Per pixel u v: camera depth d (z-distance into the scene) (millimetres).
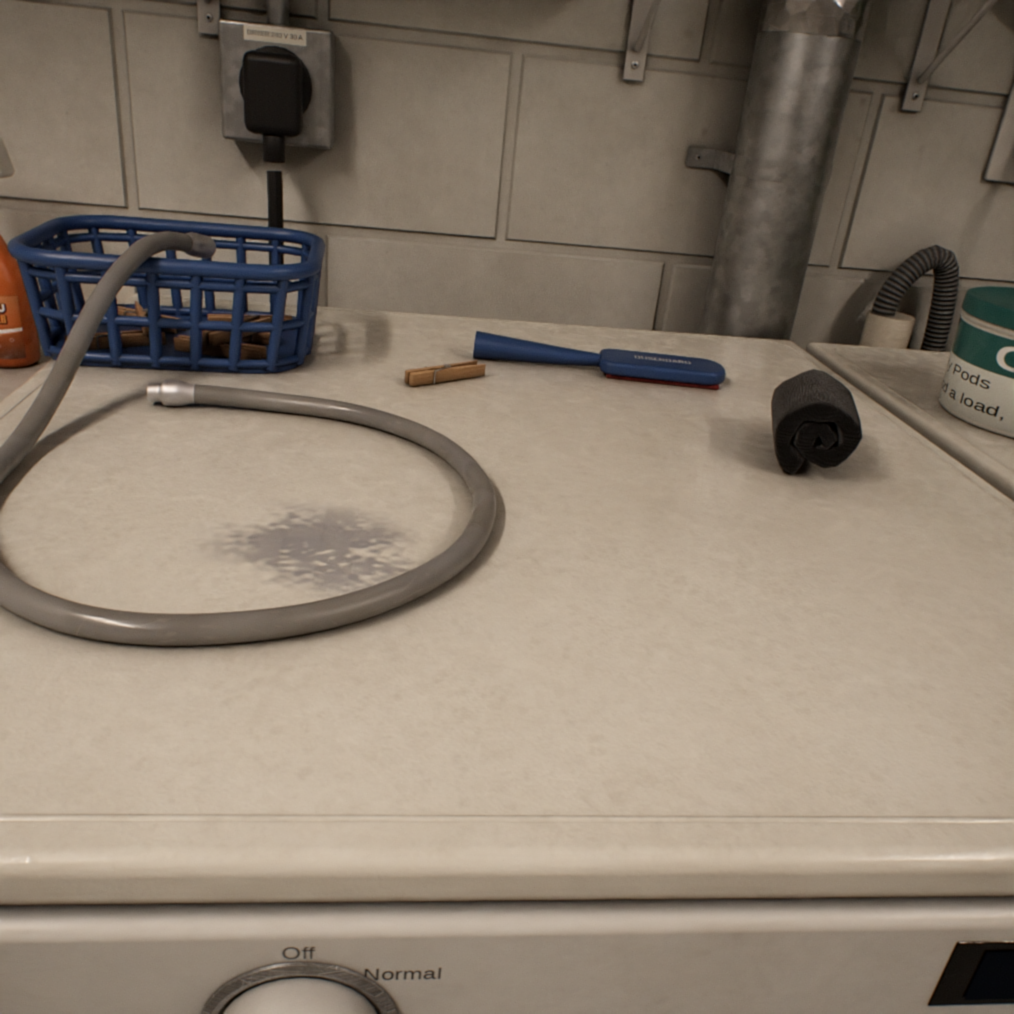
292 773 305
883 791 325
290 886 275
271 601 399
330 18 899
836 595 454
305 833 282
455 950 289
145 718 322
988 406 720
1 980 277
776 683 380
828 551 499
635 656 388
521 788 309
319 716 332
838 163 1008
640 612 421
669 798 311
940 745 352
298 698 341
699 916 297
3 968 274
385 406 642
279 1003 279
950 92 988
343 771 308
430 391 682
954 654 414
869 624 431
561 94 951
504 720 341
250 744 315
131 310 753
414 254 1010
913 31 953
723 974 307
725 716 356
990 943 312
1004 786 334
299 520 472
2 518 443
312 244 731
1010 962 317
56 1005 284
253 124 866
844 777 330
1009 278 1087
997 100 997
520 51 931
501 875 282
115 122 922
